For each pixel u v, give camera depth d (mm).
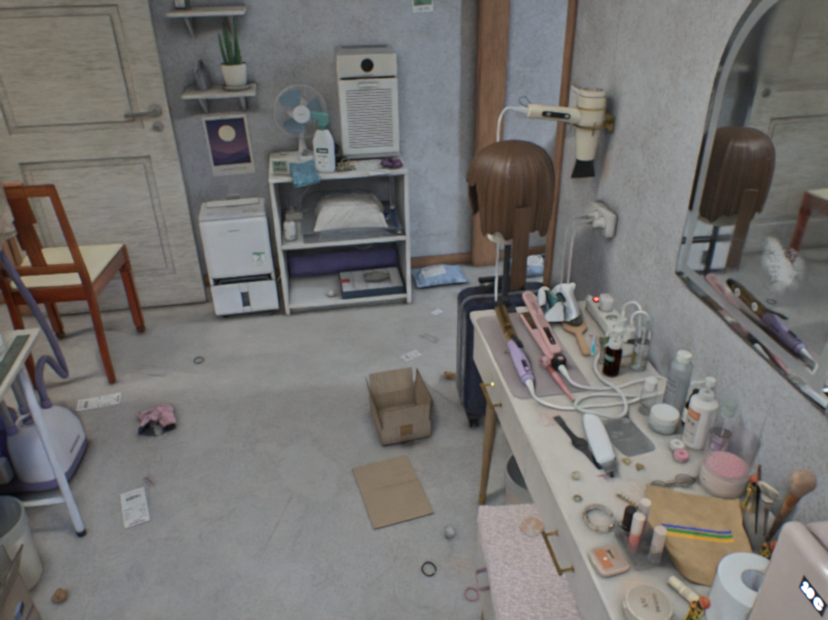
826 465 1229
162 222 3305
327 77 3278
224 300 3319
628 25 1805
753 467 1446
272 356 3114
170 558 2141
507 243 1851
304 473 2460
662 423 1497
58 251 2960
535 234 3903
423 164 3580
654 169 1742
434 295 3593
